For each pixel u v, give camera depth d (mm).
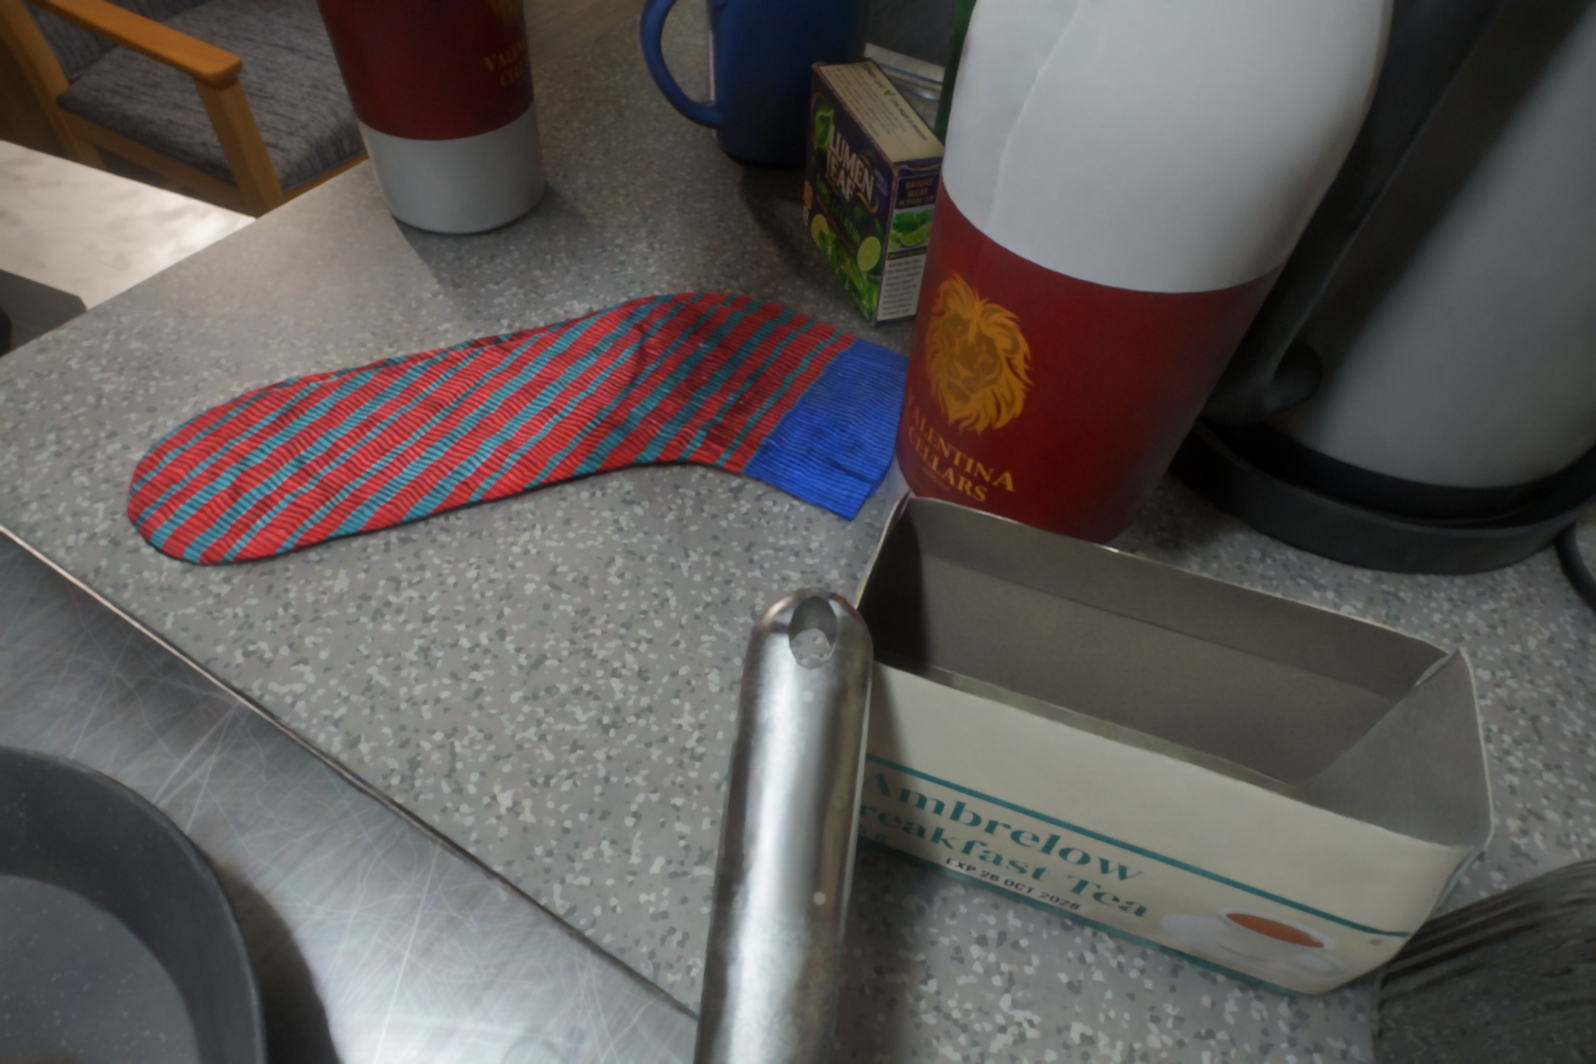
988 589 258
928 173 347
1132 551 328
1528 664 306
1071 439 227
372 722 272
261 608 295
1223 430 338
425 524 319
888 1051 225
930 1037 227
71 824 214
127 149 1466
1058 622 259
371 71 367
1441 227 262
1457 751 203
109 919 217
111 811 209
